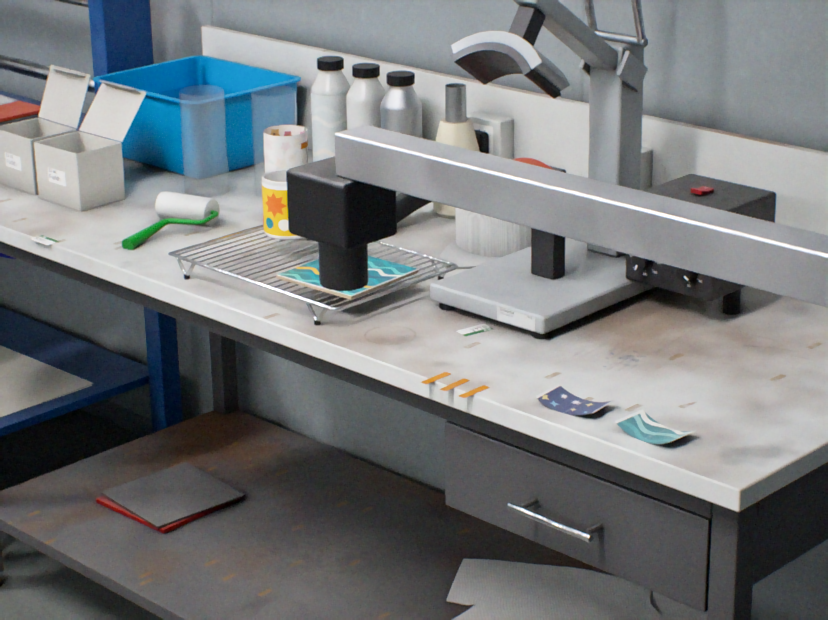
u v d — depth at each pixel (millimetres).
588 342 2630
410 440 3687
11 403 3939
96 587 3637
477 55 2610
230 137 3448
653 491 2317
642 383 2486
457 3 3290
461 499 2575
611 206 1078
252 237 3104
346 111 3377
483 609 3165
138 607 3560
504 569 3294
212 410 3993
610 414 2391
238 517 3512
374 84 3303
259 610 3179
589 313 2694
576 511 2422
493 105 3240
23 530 3475
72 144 3361
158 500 3551
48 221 3206
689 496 2277
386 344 2635
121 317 4297
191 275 2928
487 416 2451
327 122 3372
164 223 3122
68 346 4250
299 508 3543
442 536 3426
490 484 2526
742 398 2433
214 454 3780
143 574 3307
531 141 3199
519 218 1132
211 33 3737
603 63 2733
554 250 2745
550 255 2749
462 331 2677
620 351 2596
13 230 3163
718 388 2466
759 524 2351
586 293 2703
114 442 4282
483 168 1146
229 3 3732
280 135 3206
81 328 4429
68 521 3507
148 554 3377
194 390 4166
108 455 3783
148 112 3466
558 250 2752
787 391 2453
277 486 3635
